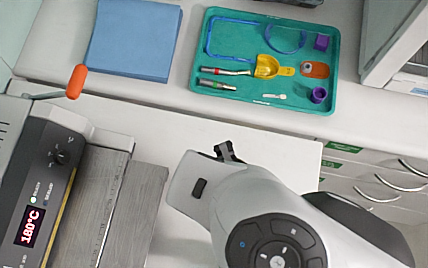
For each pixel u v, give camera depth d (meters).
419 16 0.709
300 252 0.280
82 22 1.017
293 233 0.281
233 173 0.416
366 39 0.960
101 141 0.848
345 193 1.396
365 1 1.034
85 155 0.848
